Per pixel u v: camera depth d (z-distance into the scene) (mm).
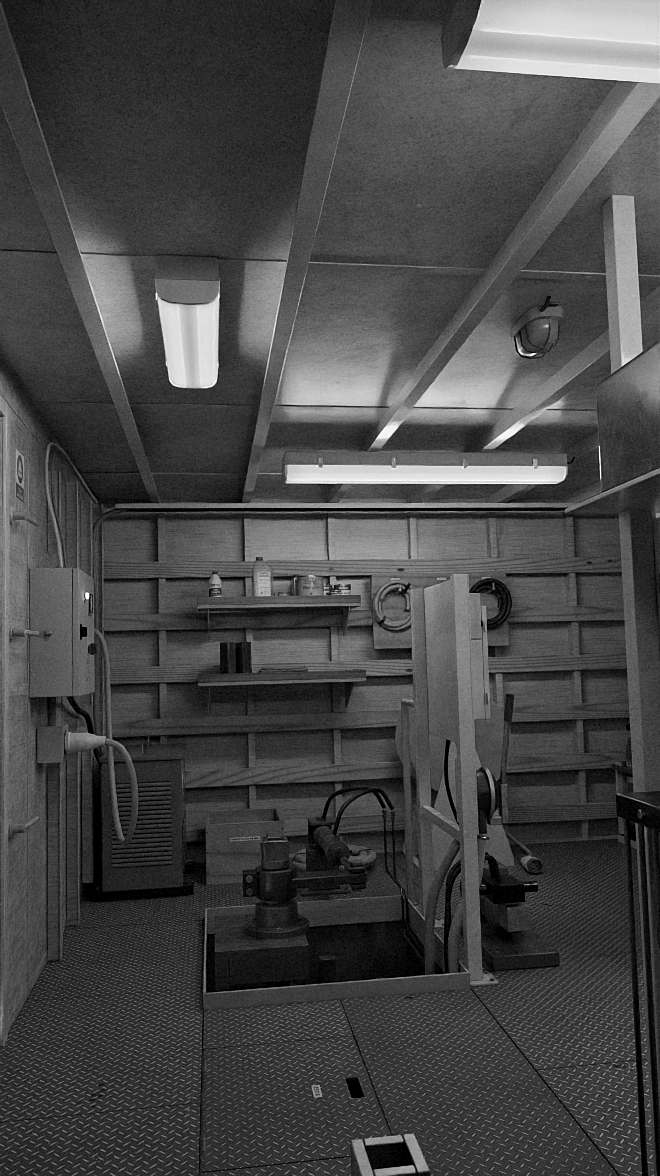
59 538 3441
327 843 3914
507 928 3164
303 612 5084
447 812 4600
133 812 3329
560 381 2974
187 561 5016
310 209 1720
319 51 1388
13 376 2899
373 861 4592
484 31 1080
